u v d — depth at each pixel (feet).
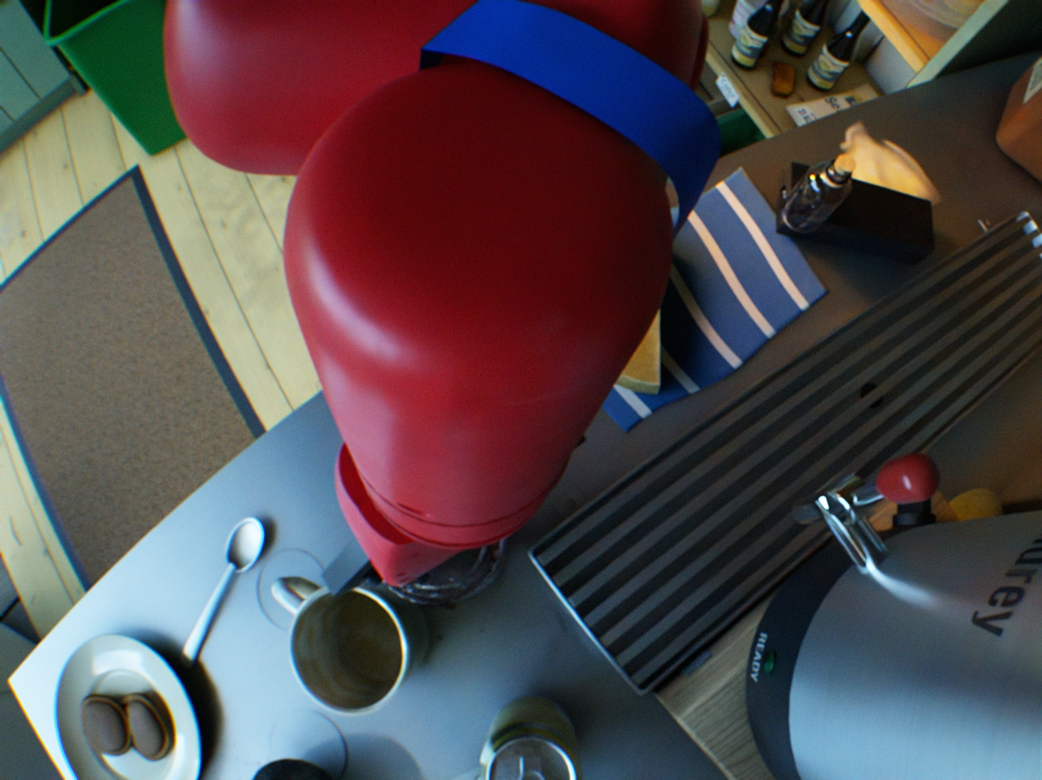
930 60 2.398
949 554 0.936
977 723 0.652
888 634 0.895
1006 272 2.171
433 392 0.283
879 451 1.863
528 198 0.296
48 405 2.574
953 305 2.119
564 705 1.492
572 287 0.303
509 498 0.504
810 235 1.880
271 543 1.223
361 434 0.354
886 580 1.015
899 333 2.011
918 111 2.203
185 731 1.027
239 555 1.177
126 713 0.952
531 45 0.313
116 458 2.857
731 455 1.738
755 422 1.777
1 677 1.724
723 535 1.704
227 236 3.330
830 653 1.018
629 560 1.539
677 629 1.624
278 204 3.518
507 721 1.187
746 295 1.818
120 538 2.833
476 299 0.274
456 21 0.307
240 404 3.342
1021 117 2.166
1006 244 2.271
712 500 1.703
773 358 1.835
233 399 3.317
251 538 1.193
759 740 1.288
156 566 1.071
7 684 1.724
